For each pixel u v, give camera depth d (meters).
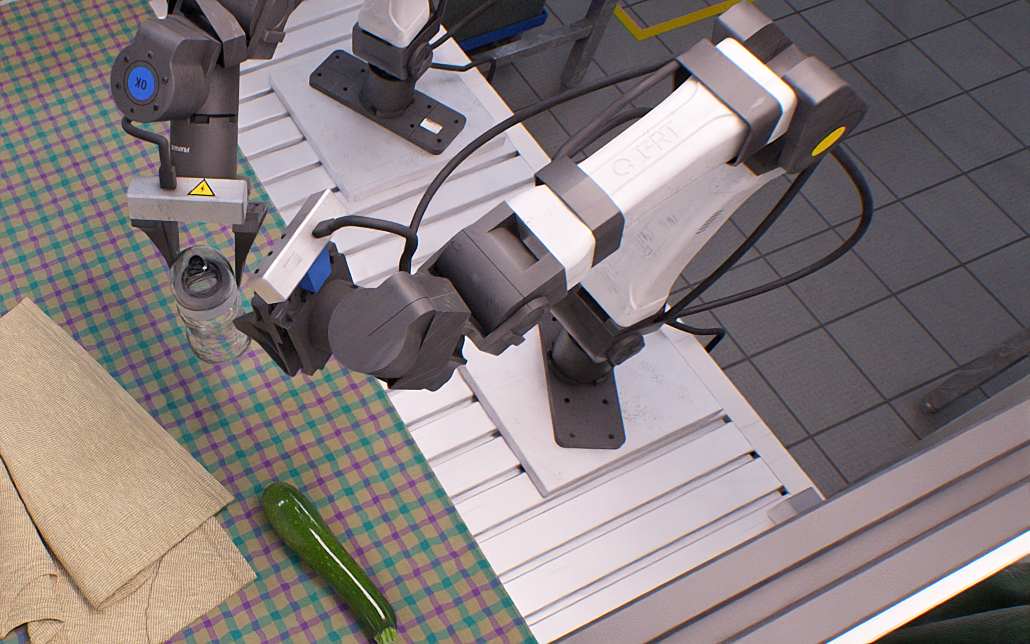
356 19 1.265
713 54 0.612
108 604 0.884
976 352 1.973
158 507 0.923
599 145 2.234
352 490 0.946
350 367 0.614
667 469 0.960
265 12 0.696
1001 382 1.939
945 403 1.850
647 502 0.944
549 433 0.959
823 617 0.313
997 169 2.207
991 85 2.333
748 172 0.686
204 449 0.966
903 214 2.142
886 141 2.245
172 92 0.669
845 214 2.141
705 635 0.319
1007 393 0.824
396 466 0.959
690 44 2.394
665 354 1.003
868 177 2.193
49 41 1.242
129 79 0.683
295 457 0.963
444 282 0.631
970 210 2.149
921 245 2.102
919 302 2.030
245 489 0.946
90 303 1.049
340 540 0.922
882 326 2.001
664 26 2.424
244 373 1.008
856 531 0.328
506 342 0.656
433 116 1.148
